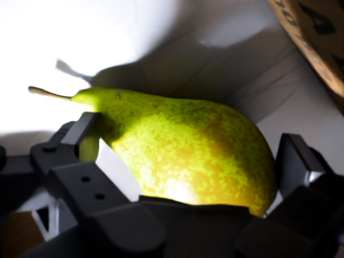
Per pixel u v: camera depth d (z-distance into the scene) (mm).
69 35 182
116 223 81
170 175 147
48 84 190
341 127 198
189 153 146
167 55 185
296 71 188
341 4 92
